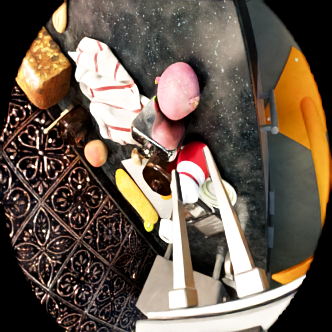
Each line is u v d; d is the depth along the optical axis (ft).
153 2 0.678
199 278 1.929
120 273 2.452
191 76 0.692
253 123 0.809
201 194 1.307
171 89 0.688
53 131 1.750
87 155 1.616
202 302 1.720
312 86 2.405
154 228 2.731
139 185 1.972
